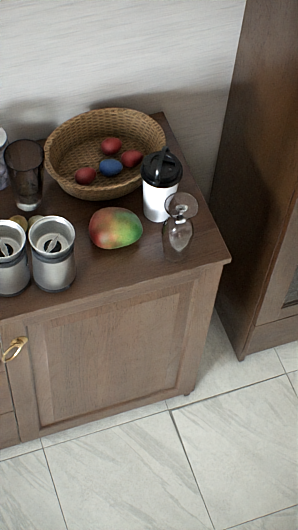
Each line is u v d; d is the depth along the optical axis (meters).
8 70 2.012
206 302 2.242
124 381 2.489
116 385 2.493
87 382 2.409
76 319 2.089
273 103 2.062
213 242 2.083
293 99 1.952
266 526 2.595
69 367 2.292
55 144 2.133
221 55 2.214
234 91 2.281
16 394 2.317
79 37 2.001
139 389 2.575
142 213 2.116
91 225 2.010
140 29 2.044
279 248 2.270
